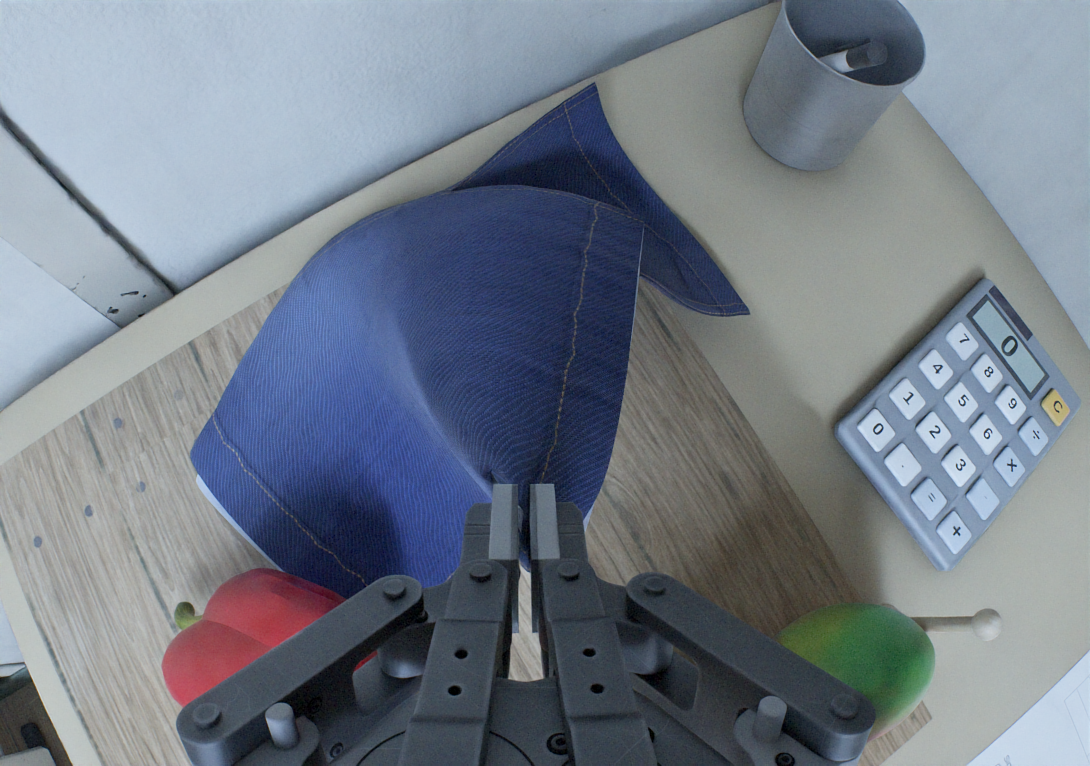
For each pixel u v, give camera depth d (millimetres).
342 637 132
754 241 387
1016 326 370
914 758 317
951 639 335
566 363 231
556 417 216
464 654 124
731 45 426
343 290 325
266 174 370
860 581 341
